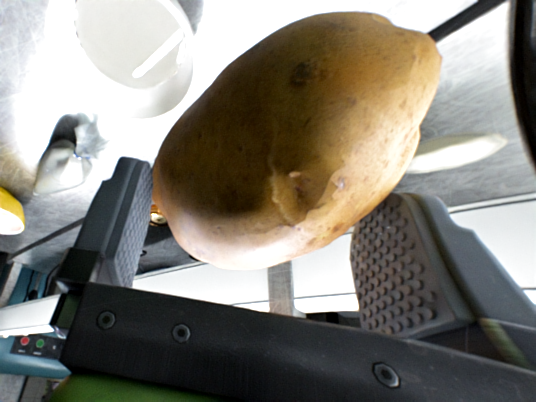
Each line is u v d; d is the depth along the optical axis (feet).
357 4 1.006
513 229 0.851
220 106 0.330
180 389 0.228
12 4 1.115
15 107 1.507
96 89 1.181
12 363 4.020
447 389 0.230
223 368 0.228
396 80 0.259
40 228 2.709
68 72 1.090
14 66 1.312
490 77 1.205
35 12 1.120
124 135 1.579
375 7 1.014
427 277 0.310
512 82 1.238
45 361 4.266
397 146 0.286
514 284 0.300
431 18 1.048
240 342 0.239
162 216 2.143
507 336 0.270
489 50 1.136
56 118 1.535
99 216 0.327
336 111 0.262
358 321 7.254
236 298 1.283
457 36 1.093
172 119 1.450
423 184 1.670
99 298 0.255
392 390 0.226
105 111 1.188
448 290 0.295
